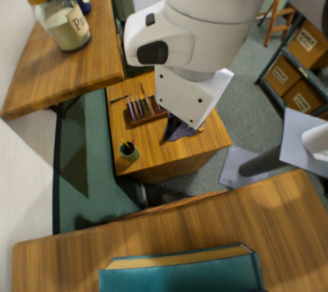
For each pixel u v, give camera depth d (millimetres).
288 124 631
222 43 104
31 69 252
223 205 157
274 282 124
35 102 215
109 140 766
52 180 306
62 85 219
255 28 2053
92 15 307
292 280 122
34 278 146
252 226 146
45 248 158
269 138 1360
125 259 145
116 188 678
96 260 149
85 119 548
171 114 305
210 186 1260
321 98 1040
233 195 160
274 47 1847
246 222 148
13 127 240
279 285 122
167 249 147
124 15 1744
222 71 169
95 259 150
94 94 712
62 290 140
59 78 227
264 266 130
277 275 125
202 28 95
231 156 1326
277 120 1423
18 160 236
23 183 234
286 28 1708
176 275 112
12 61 261
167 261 130
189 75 153
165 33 104
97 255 151
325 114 986
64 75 228
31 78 240
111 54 233
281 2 1934
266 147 1331
